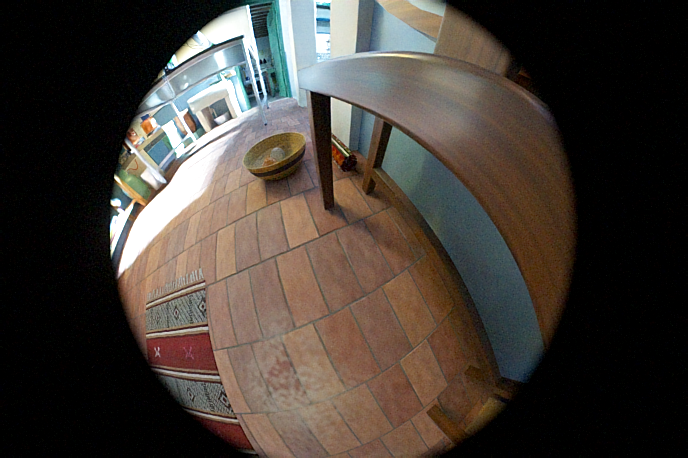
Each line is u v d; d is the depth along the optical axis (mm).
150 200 520
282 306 319
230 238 409
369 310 330
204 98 864
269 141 592
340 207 502
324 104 189
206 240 392
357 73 53
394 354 263
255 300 317
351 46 254
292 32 511
